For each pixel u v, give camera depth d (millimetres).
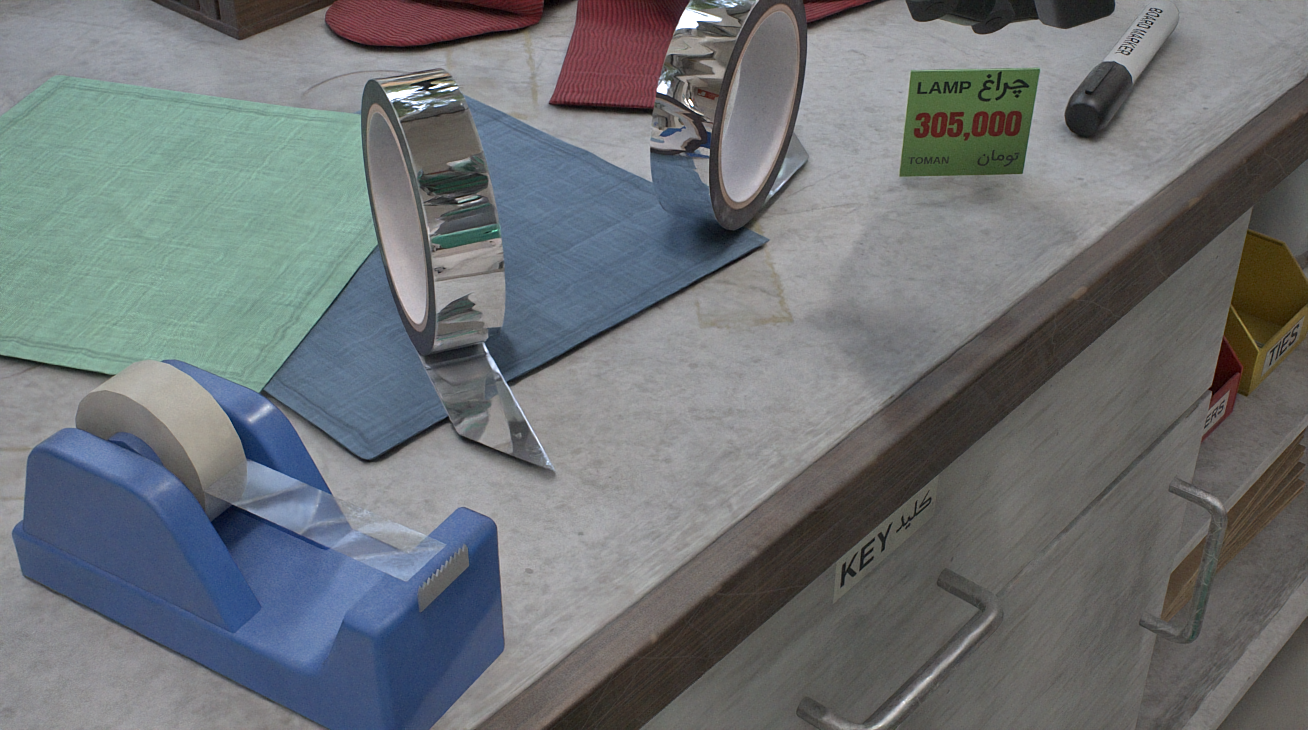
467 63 851
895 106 815
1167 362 865
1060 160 772
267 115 795
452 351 637
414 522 565
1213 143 786
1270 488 1535
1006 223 726
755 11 652
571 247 701
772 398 622
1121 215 732
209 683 505
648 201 732
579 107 812
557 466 589
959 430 641
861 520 604
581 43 858
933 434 624
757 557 554
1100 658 970
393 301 666
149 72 841
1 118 791
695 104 645
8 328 649
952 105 733
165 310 658
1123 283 714
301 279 676
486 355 636
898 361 642
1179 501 973
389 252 654
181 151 765
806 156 765
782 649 644
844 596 669
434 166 574
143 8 904
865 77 840
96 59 853
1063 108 814
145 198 729
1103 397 812
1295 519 1544
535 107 812
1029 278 690
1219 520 933
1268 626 1431
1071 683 945
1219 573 1484
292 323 651
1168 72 847
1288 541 1519
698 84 644
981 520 751
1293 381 1313
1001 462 743
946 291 682
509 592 537
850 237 715
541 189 740
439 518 566
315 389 618
